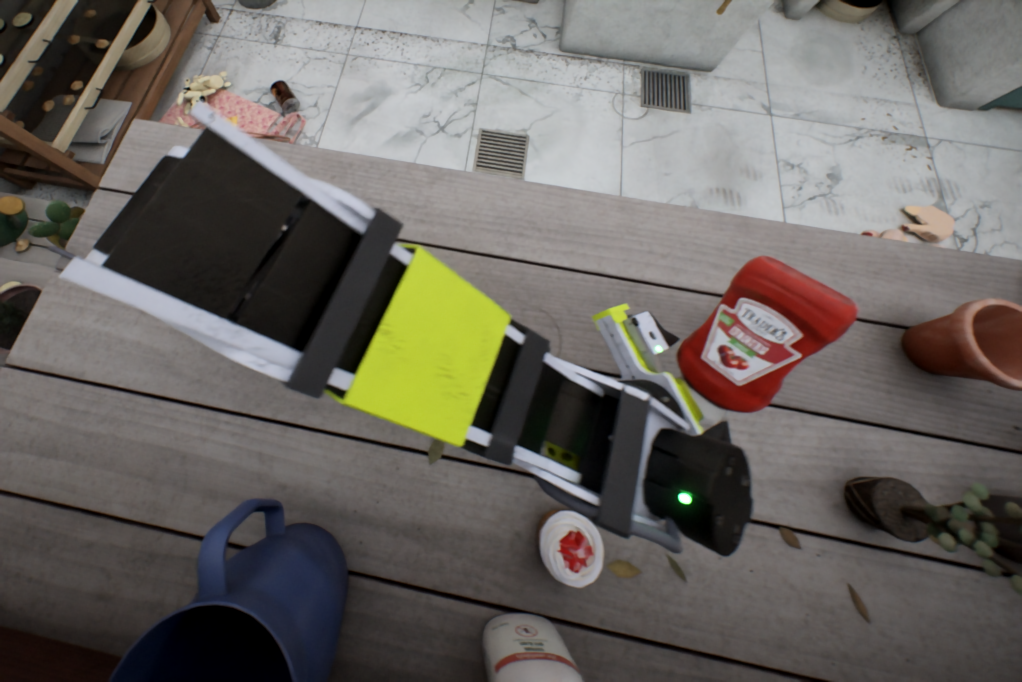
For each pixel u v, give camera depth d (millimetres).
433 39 1845
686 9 1528
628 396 253
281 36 1854
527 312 552
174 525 468
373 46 1832
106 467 489
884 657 424
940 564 453
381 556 457
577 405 260
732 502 246
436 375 185
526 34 1854
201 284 126
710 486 229
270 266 140
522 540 461
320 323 144
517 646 379
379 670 422
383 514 471
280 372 137
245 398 515
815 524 466
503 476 484
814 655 425
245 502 360
